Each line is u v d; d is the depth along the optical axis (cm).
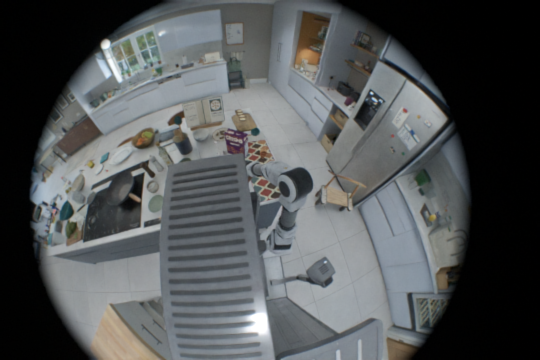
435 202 96.0
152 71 230.3
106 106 216.0
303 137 253.8
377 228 157.5
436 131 50.6
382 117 100.8
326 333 48.1
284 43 201.6
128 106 250.3
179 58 233.1
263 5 146.3
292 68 224.3
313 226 185.9
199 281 30.3
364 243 174.5
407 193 105.0
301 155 234.5
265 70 324.2
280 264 152.2
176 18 126.9
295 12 120.2
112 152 123.4
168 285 29.6
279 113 285.0
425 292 77.2
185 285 29.9
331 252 171.6
